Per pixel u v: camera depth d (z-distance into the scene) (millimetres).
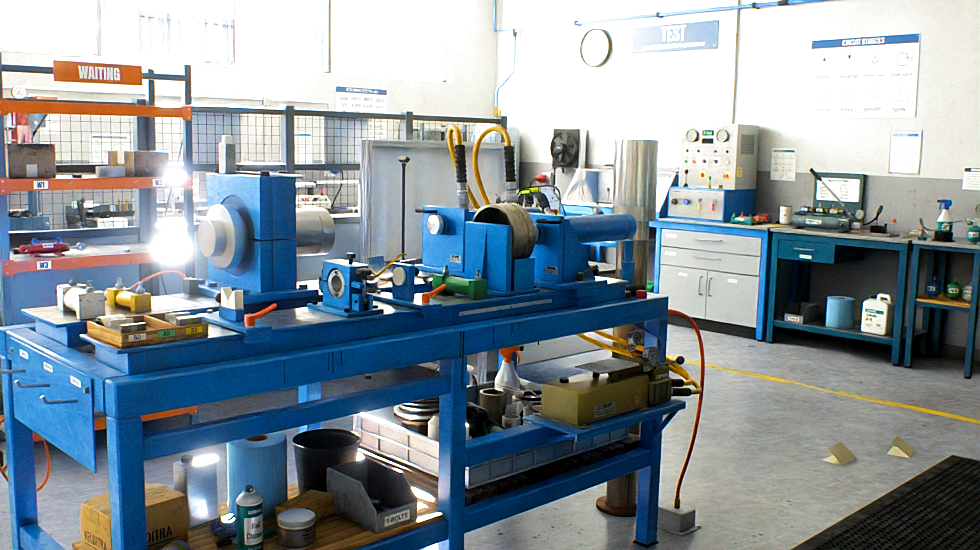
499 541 3455
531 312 2943
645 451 3361
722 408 5301
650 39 8359
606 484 4066
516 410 3501
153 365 2094
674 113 8250
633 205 3557
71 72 4041
